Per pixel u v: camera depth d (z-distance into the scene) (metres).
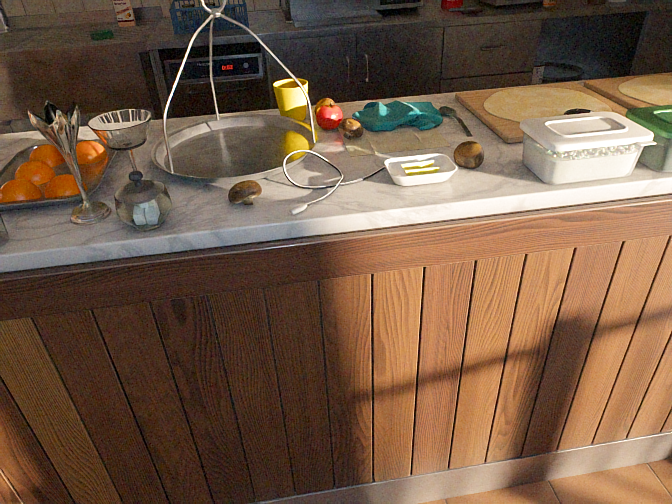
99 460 1.105
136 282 0.866
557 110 1.210
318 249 0.886
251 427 1.123
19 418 1.002
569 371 1.187
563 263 1.000
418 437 1.237
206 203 0.938
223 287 0.899
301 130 1.195
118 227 0.879
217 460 1.167
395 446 1.242
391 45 2.467
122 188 0.843
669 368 1.240
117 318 0.907
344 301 0.967
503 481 1.399
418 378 1.121
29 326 0.888
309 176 1.014
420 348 1.070
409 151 1.095
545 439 1.326
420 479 1.331
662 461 1.466
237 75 2.488
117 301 0.881
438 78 2.592
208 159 1.096
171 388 1.021
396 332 1.032
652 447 1.422
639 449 1.417
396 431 1.210
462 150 1.001
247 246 0.873
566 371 1.185
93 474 1.127
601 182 0.939
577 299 1.061
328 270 0.914
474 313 1.037
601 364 1.191
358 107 1.349
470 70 2.595
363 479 1.298
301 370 1.050
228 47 2.574
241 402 1.074
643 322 1.133
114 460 1.112
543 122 0.968
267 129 1.231
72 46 2.269
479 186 0.947
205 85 2.491
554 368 1.173
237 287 0.903
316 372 1.060
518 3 2.598
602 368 1.200
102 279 0.852
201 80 2.475
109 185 1.019
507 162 1.028
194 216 0.899
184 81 2.465
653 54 2.700
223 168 1.054
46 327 0.895
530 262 0.985
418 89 2.607
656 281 1.068
